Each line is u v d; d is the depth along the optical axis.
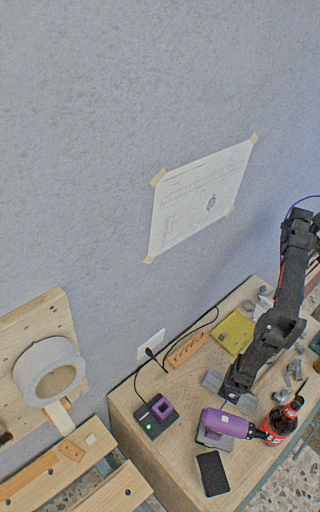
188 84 0.407
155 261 0.654
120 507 0.801
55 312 0.469
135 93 0.358
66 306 0.480
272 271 1.730
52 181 0.354
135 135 0.399
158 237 0.599
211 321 1.170
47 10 0.239
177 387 0.981
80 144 0.349
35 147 0.313
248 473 0.794
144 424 0.855
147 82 0.359
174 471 0.799
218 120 0.503
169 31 0.334
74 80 0.297
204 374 1.016
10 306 0.430
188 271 0.822
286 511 1.316
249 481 0.778
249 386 0.865
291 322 0.639
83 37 0.275
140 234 0.550
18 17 0.228
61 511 1.314
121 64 0.321
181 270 0.784
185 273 0.815
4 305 0.420
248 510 1.335
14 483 0.812
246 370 0.814
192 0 0.326
